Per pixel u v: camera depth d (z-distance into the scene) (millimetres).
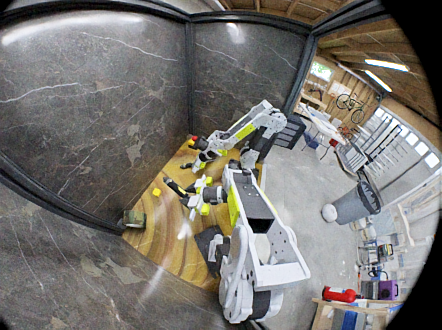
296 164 1866
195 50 444
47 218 130
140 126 426
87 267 121
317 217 1189
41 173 146
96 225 311
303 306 511
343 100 2107
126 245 384
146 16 190
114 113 299
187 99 661
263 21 217
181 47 403
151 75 357
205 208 359
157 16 216
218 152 543
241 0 903
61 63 106
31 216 89
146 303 126
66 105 162
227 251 215
